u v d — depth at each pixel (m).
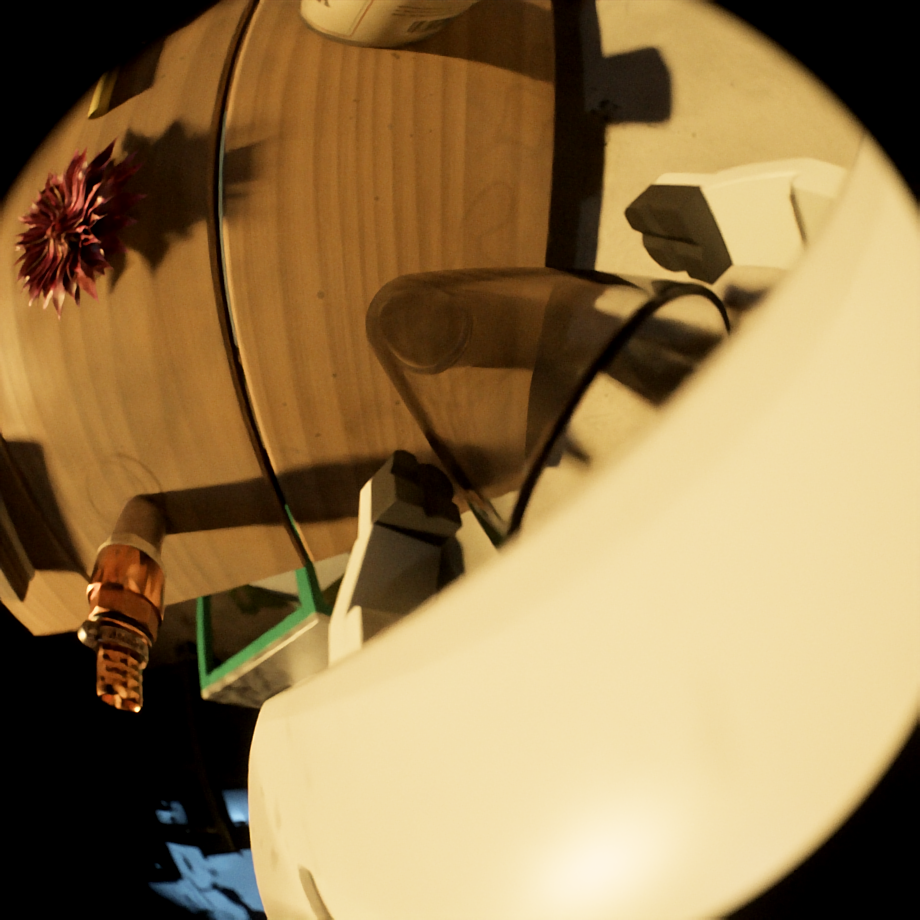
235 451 0.161
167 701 0.927
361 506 0.072
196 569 0.182
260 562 0.211
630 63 0.090
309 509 0.209
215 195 0.087
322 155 0.097
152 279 0.089
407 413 0.208
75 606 0.120
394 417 0.205
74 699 0.650
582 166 0.204
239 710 1.606
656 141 0.133
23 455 0.065
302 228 0.117
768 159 0.069
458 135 0.116
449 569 0.872
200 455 0.149
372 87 0.080
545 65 0.091
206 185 0.078
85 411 0.093
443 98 0.097
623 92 0.120
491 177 0.140
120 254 0.070
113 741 1.046
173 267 0.093
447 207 0.142
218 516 0.174
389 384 0.190
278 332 0.141
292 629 0.407
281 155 0.088
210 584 0.195
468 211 0.149
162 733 1.347
